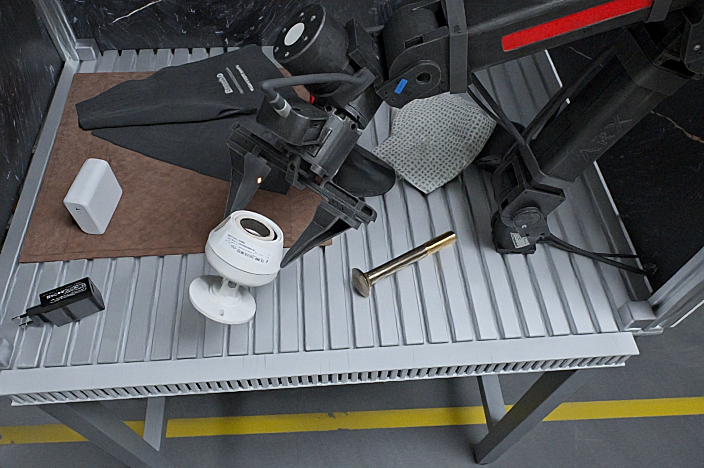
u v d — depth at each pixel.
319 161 0.504
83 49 0.943
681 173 0.658
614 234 0.777
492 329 0.689
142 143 0.845
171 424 1.484
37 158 0.831
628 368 1.607
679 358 1.629
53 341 0.665
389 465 1.439
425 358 0.668
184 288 0.711
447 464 1.444
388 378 0.694
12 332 0.671
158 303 0.698
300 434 1.478
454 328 0.689
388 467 1.436
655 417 1.528
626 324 0.687
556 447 1.475
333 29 0.459
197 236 0.753
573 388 0.923
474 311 0.704
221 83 0.927
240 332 0.678
